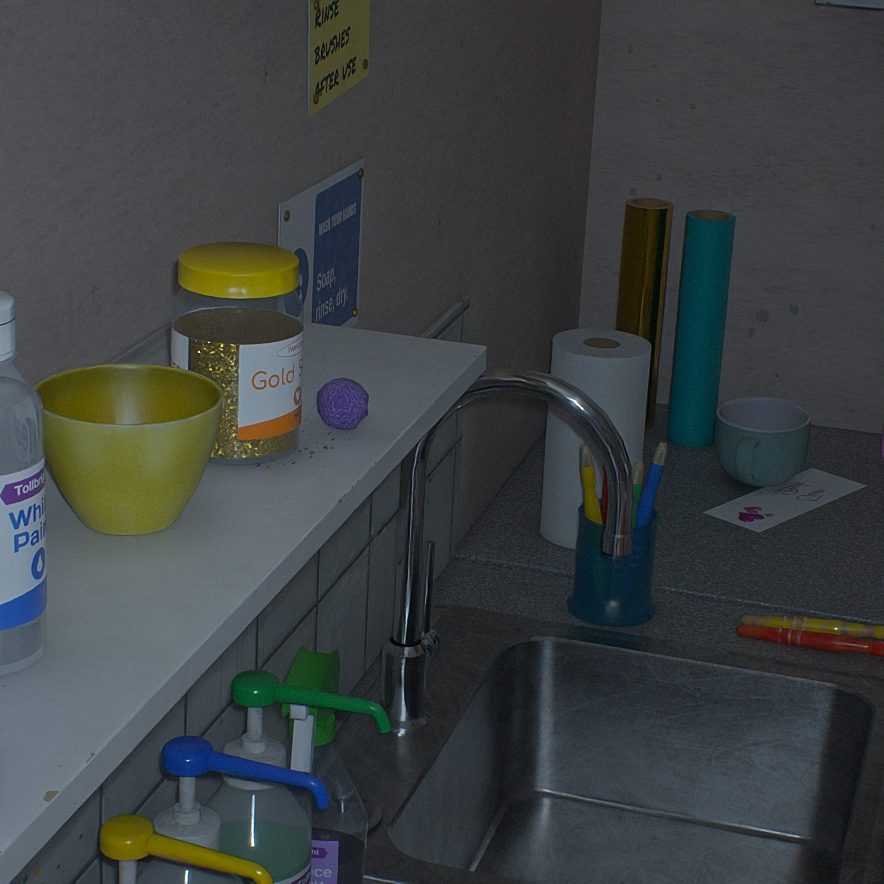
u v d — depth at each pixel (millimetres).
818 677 2107
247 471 1207
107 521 1100
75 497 1097
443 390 1362
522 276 2527
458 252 2222
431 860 1928
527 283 2558
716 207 2793
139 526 1104
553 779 2204
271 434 1213
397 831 1814
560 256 2721
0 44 1186
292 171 1685
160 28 1396
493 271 2383
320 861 1586
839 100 2704
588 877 2057
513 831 2132
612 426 1824
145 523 1103
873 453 2747
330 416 1265
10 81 1203
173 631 1003
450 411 1857
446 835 1972
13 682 945
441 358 1425
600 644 2155
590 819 2162
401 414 1313
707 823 2164
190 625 1010
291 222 1689
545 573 2341
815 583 2336
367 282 1923
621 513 1838
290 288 1200
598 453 2351
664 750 2161
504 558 2359
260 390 1200
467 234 2247
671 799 2172
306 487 1188
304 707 1513
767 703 2117
